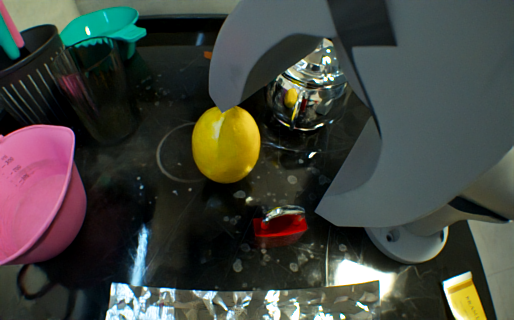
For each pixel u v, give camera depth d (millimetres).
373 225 90
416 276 182
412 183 61
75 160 221
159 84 300
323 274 182
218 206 210
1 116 210
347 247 197
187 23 377
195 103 283
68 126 241
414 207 66
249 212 210
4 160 161
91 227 183
